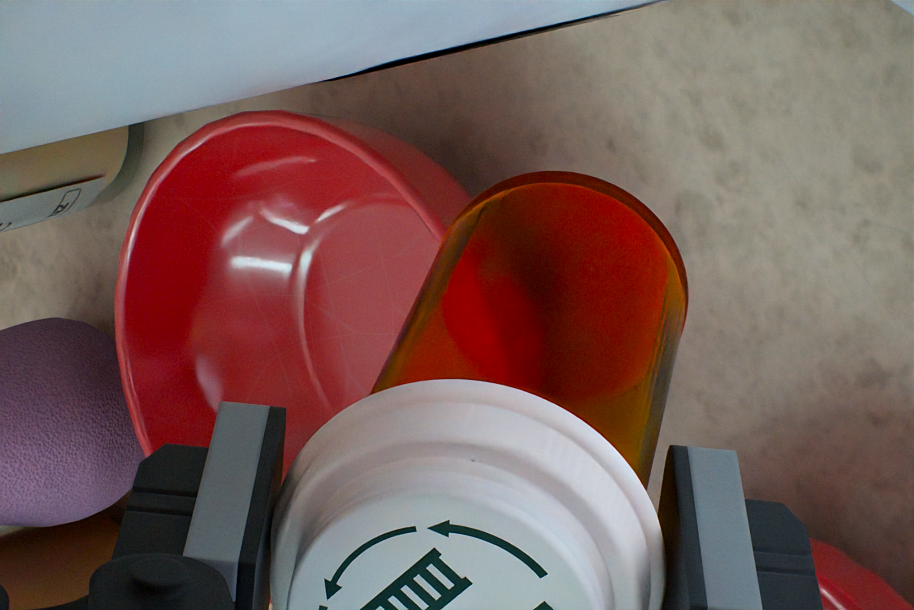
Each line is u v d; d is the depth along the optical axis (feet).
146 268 1.622
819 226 1.417
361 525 0.828
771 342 1.453
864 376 1.420
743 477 1.486
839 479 1.445
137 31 0.521
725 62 1.432
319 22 0.573
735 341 1.469
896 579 1.435
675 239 1.479
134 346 1.636
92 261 1.794
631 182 1.490
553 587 0.826
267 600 0.913
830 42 1.388
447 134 1.569
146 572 0.778
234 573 0.808
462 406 0.847
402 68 1.580
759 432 1.472
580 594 0.825
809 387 1.444
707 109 1.447
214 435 0.883
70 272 1.810
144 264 1.620
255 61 0.577
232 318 1.658
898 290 1.395
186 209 1.609
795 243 1.429
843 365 1.427
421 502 0.821
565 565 0.822
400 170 1.461
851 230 1.405
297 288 1.651
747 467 1.482
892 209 1.386
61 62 0.514
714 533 0.853
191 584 0.784
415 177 1.466
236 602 0.811
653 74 1.464
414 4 0.596
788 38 1.404
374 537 0.829
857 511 1.442
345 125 1.495
